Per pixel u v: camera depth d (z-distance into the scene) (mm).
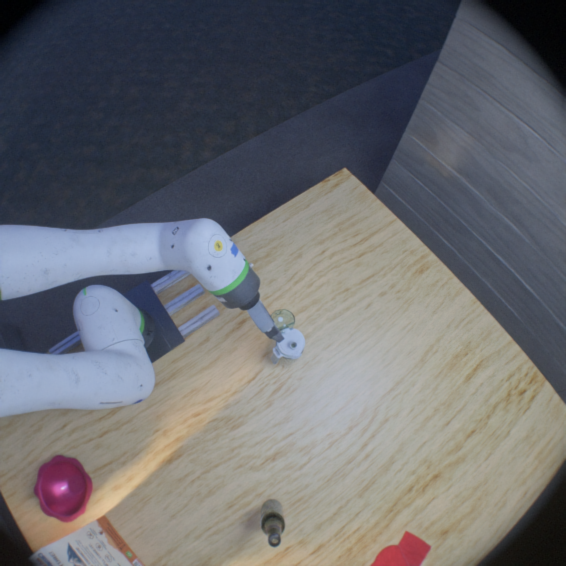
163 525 784
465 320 997
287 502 808
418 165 1372
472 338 973
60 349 939
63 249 502
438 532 764
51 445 858
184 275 1052
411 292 1036
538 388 905
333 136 2472
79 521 780
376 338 978
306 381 931
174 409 903
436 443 857
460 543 747
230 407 904
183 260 575
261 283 1052
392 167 1512
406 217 1633
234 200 2237
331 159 2378
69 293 1974
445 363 945
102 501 804
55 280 508
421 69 2854
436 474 825
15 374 407
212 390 923
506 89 871
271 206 2215
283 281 1054
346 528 779
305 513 796
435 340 973
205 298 1033
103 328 701
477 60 891
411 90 2716
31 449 851
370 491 814
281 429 881
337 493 814
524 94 830
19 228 469
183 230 566
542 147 880
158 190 2277
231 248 595
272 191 2264
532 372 925
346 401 908
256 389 923
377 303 1022
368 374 937
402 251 1095
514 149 969
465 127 1078
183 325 967
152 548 760
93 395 555
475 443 852
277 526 636
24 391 417
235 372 942
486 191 1157
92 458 848
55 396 478
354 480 826
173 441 869
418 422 881
